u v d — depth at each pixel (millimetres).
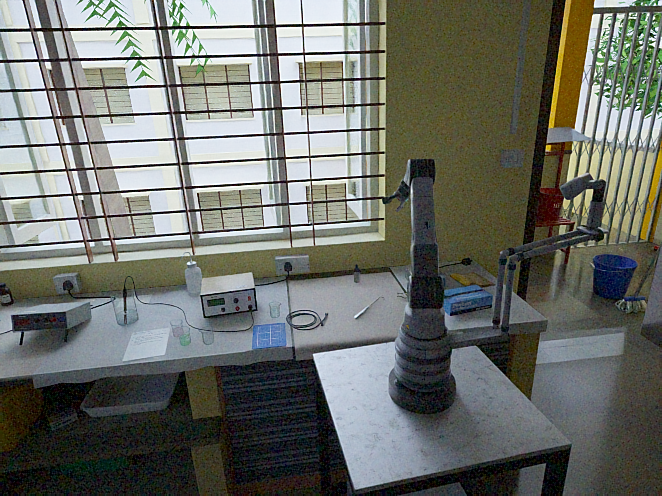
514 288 2529
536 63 2113
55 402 1870
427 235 1231
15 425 1613
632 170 4421
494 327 1317
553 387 2524
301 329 1764
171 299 2083
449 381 1325
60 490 1988
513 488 1906
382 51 2013
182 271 2226
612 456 2051
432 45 2021
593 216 1238
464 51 2049
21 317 1724
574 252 4505
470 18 2004
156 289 2199
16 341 1770
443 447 1143
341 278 2242
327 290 2112
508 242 2422
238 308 1878
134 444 1624
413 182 1272
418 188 1265
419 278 1217
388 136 2135
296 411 1798
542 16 2044
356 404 1310
